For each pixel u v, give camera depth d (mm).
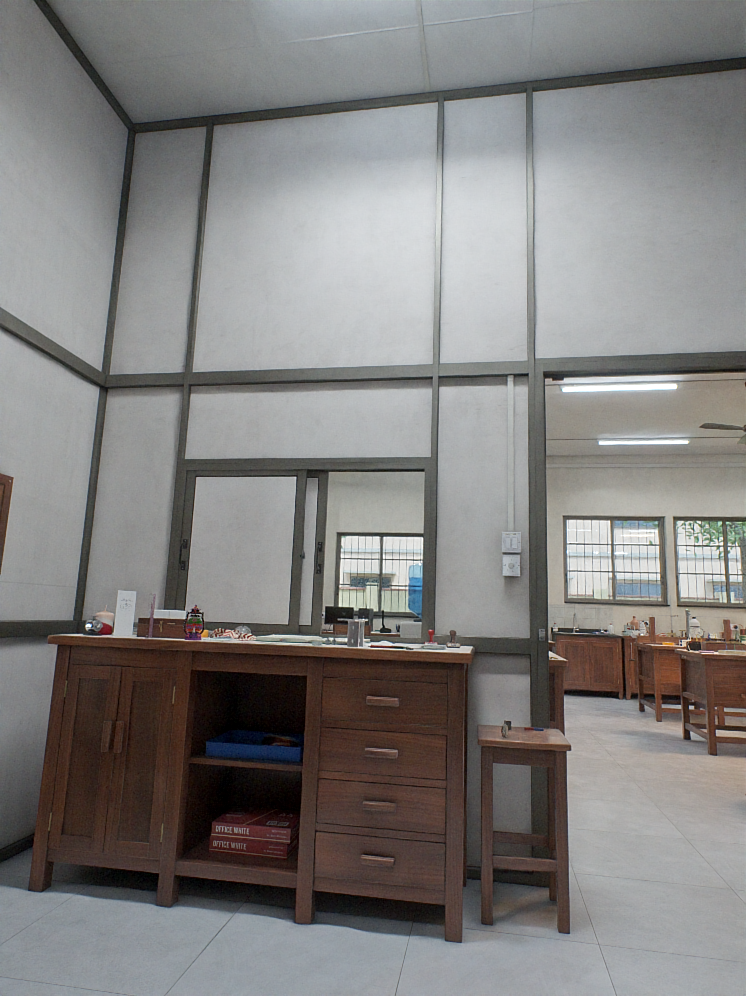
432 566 2797
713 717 5250
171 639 2409
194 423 3146
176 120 3456
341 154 3273
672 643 7198
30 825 2765
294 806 2668
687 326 2819
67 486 2995
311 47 2994
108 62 3116
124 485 3151
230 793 2722
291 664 2306
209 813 2526
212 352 3198
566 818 2196
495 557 2783
